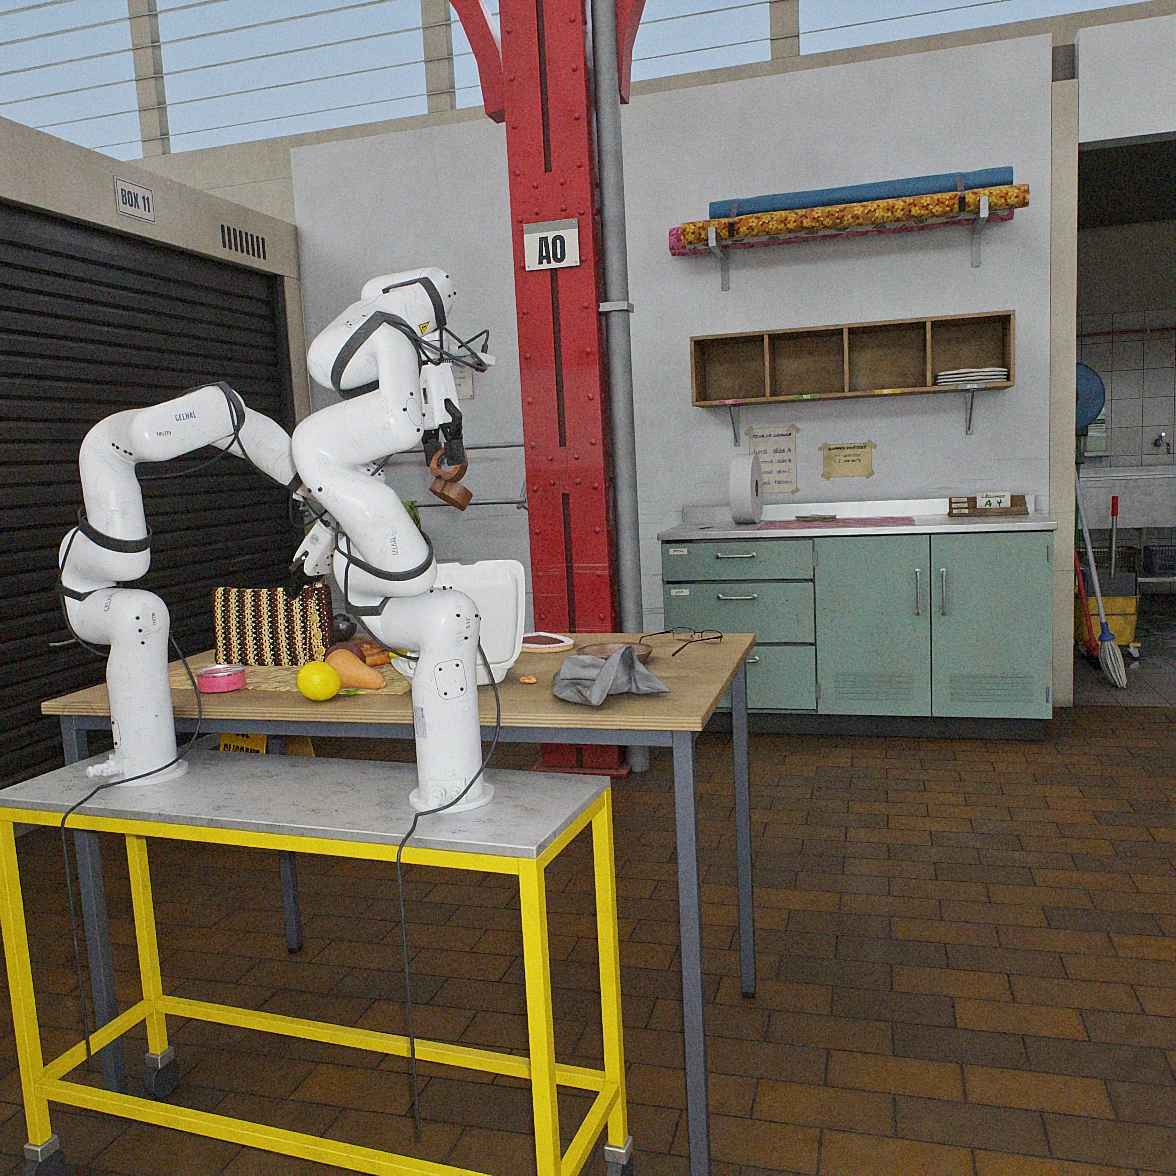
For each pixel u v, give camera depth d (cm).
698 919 157.1
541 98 358.3
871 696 408.2
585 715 155.5
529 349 371.1
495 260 489.6
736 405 459.0
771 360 443.0
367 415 130.4
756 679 420.1
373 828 140.7
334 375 135.5
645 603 491.9
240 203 1039.0
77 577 168.0
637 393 479.3
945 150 429.6
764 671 418.8
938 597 396.1
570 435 371.2
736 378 464.9
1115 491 678.1
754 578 414.8
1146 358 718.9
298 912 255.1
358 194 504.2
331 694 172.8
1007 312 404.1
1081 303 726.0
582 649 197.1
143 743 166.4
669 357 472.9
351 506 132.3
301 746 398.5
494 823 140.2
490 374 497.9
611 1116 163.6
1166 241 706.5
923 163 432.6
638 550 378.1
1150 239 708.9
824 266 449.0
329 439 132.5
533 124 359.7
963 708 399.1
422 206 496.0
